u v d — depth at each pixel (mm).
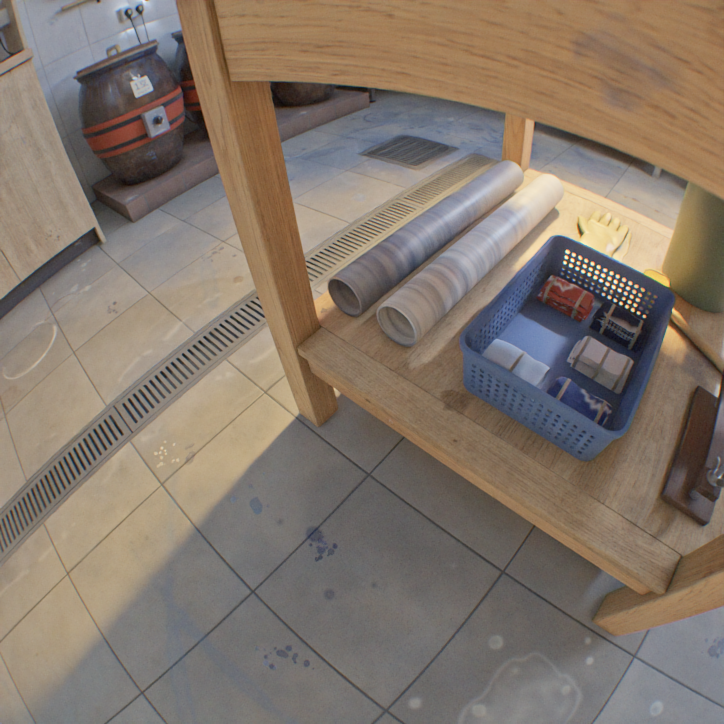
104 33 1265
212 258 1259
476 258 656
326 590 645
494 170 842
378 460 791
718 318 625
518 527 681
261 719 506
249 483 780
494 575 634
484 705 498
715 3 80
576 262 660
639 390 450
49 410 936
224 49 312
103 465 823
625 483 466
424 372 606
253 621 615
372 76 247
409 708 510
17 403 965
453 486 744
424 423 554
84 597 633
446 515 711
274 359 969
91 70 1080
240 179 436
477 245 667
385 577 653
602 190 1392
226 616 623
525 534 671
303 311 629
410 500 735
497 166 858
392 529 705
